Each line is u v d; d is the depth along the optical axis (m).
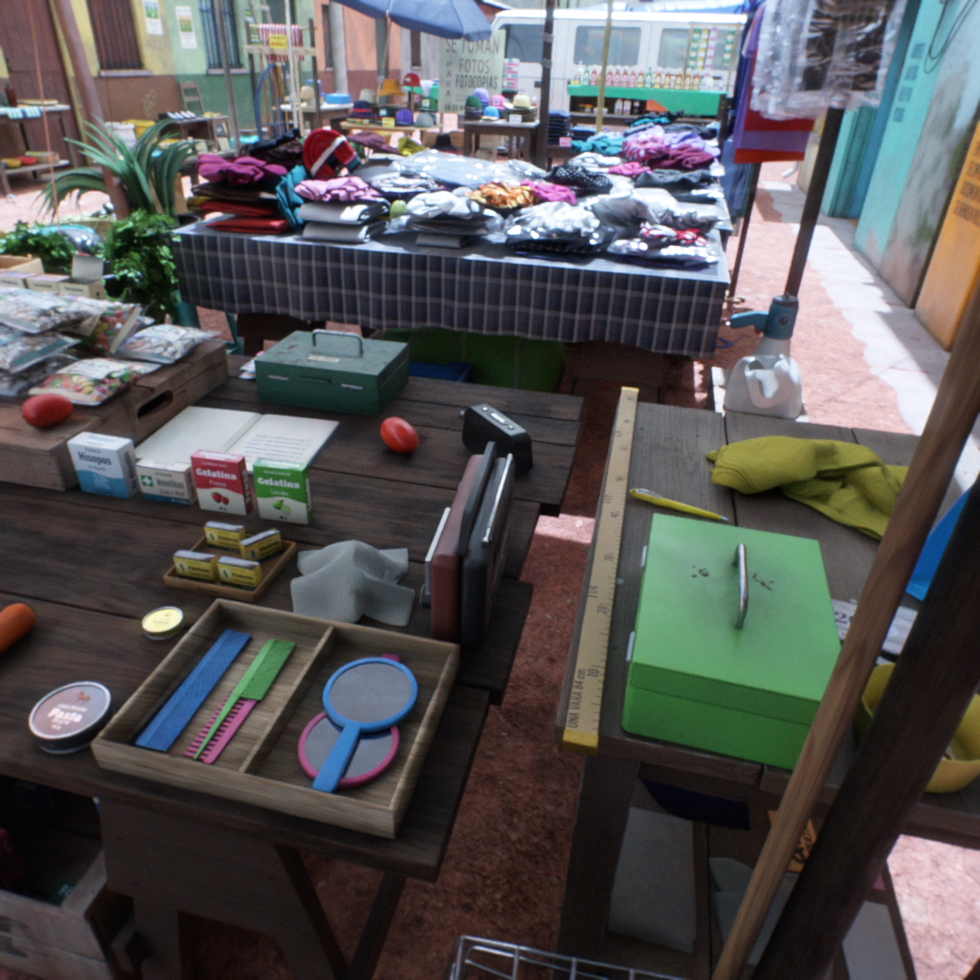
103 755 0.677
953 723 0.468
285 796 0.642
